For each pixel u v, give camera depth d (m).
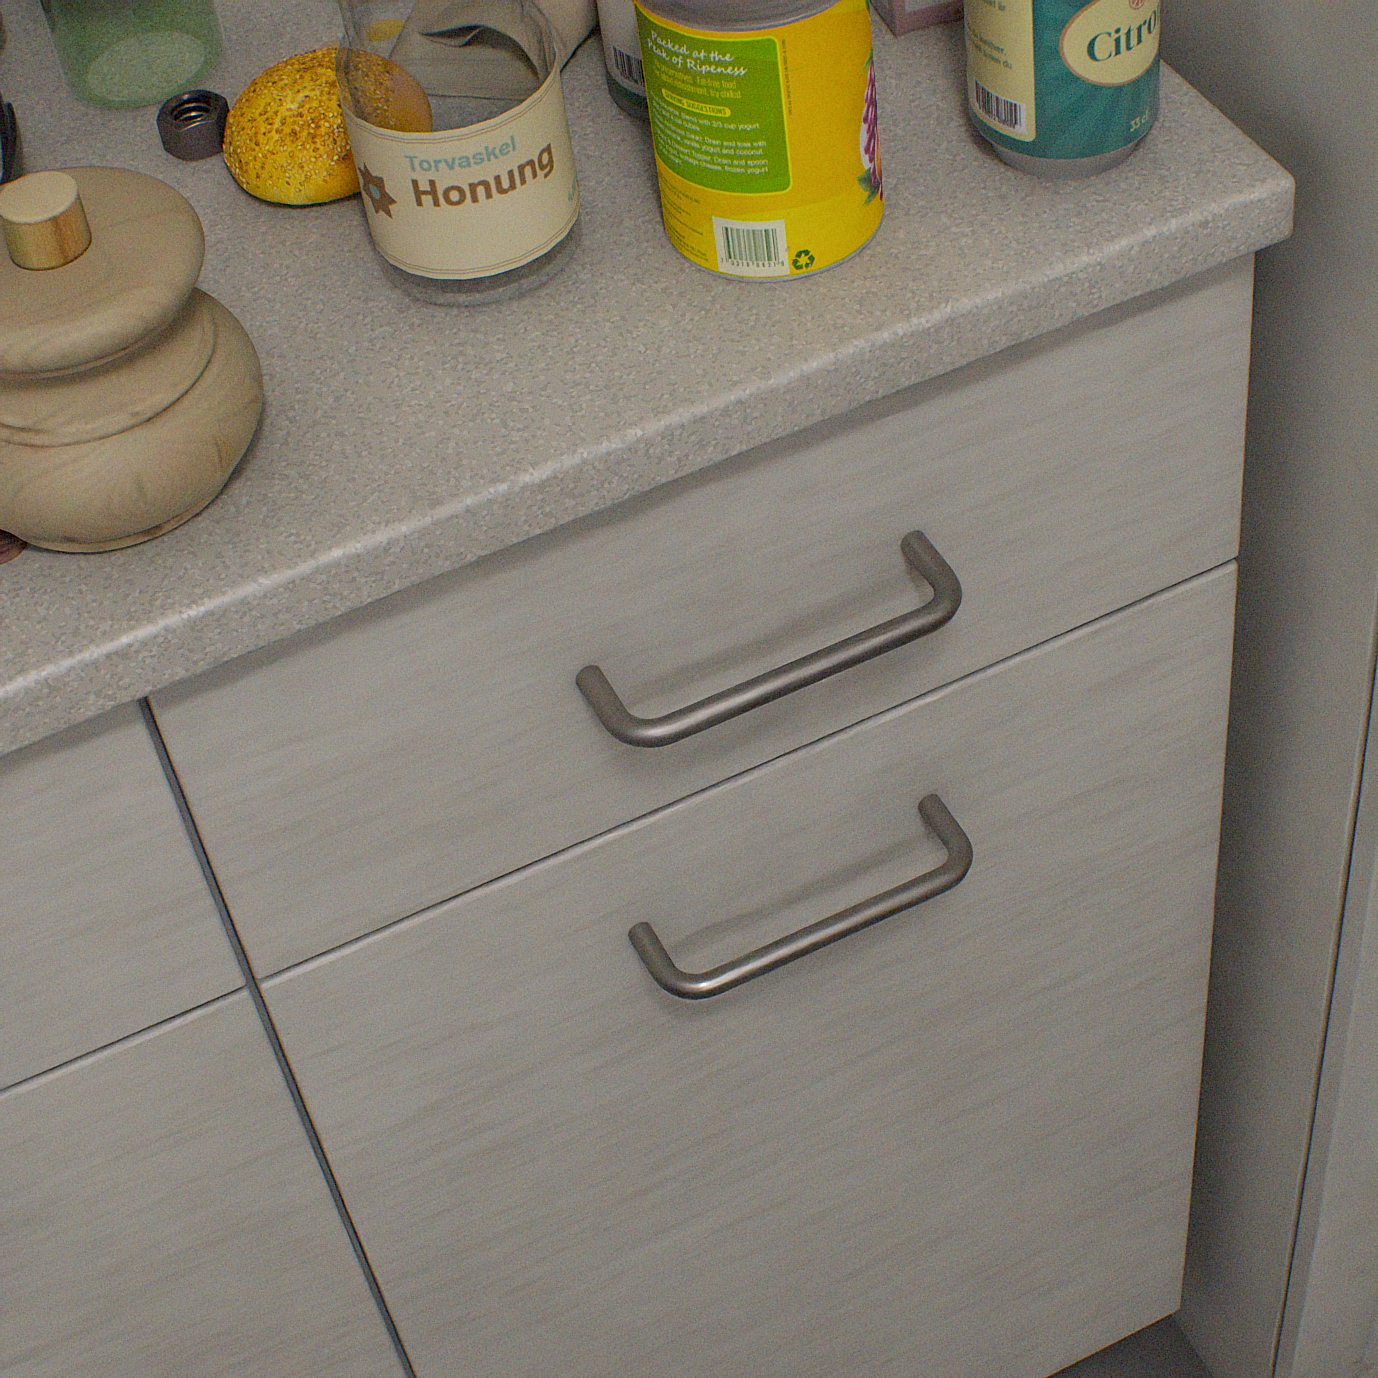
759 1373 1.312
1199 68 0.956
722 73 0.812
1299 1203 1.322
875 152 0.865
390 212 0.857
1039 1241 1.351
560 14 0.963
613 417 0.835
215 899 0.945
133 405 0.784
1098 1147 1.311
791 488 0.902
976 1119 1.238
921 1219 1.279
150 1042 0.943
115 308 0.755
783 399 0.847
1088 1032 1.231
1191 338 0.942
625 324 0.865
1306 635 1.062
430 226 0.853
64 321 0.752
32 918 0.876
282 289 0.898
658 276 0.881
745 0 0.809
